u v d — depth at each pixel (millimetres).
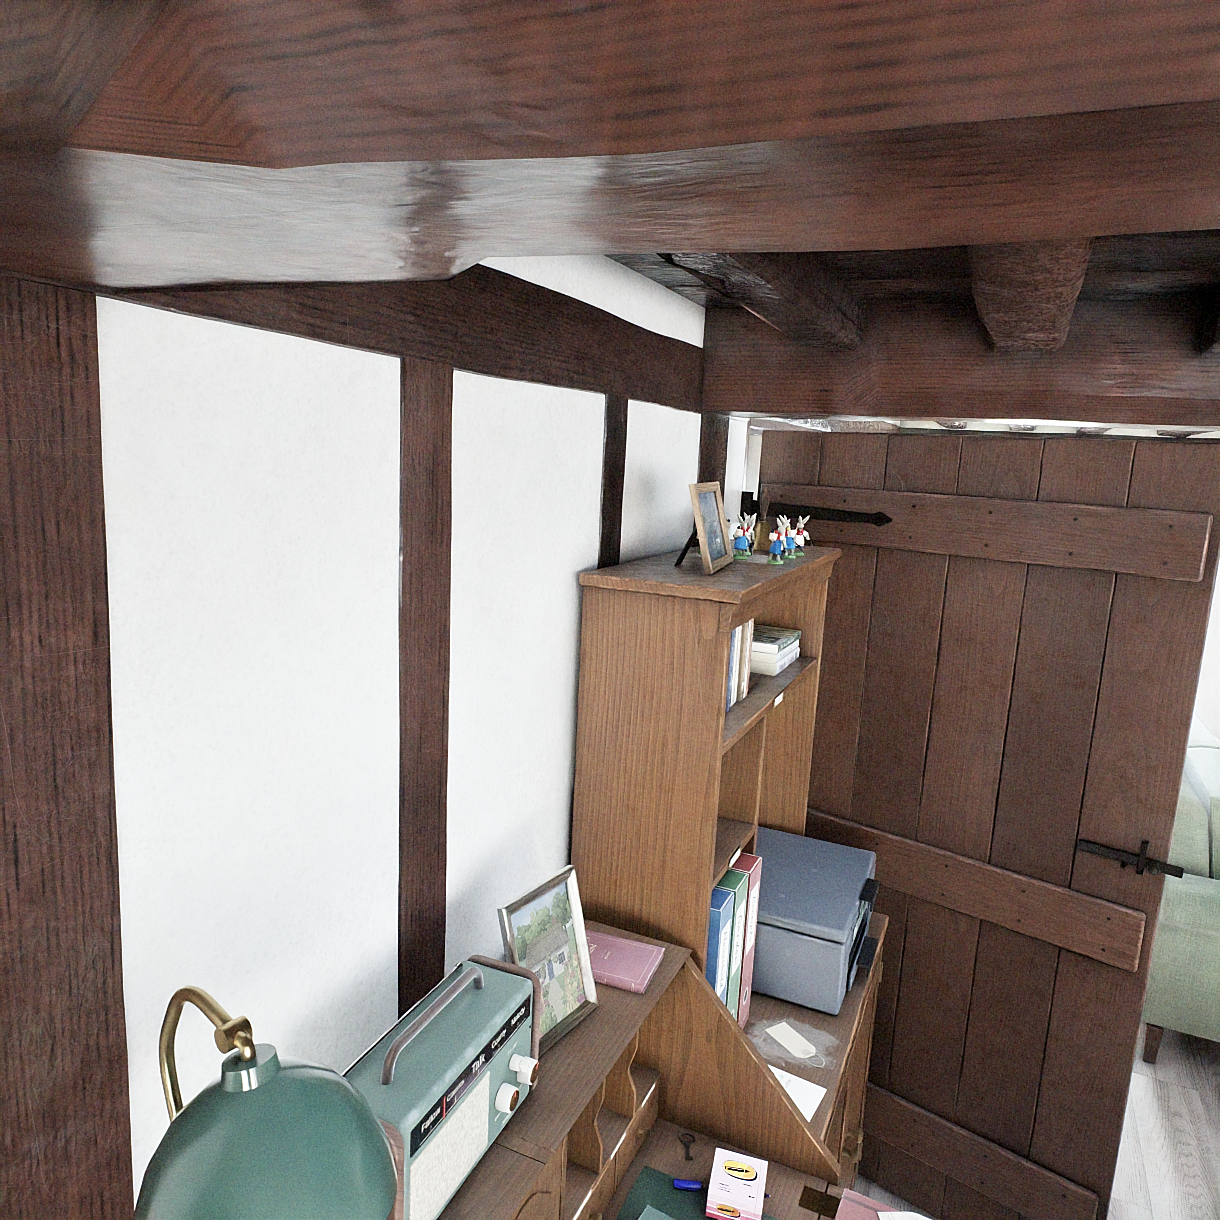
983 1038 2057
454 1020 952
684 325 1748
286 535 853
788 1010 1735
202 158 332
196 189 367
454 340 1052
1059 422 1699
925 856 2075
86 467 657
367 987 1056
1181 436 4284
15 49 324
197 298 725
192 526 754
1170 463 1710
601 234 404
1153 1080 2735
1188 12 211
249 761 844
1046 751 1905
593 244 425
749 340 1816
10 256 542
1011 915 1966
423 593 1058
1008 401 1650
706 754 1384
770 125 264
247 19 291
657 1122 1427
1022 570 1897
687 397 1794
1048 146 264
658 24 253
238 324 770
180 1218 533
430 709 1098
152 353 701
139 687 725
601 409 1452
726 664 1355
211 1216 530
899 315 1691
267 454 820
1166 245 1165
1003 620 1932
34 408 617
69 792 675
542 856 1447
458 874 1214
